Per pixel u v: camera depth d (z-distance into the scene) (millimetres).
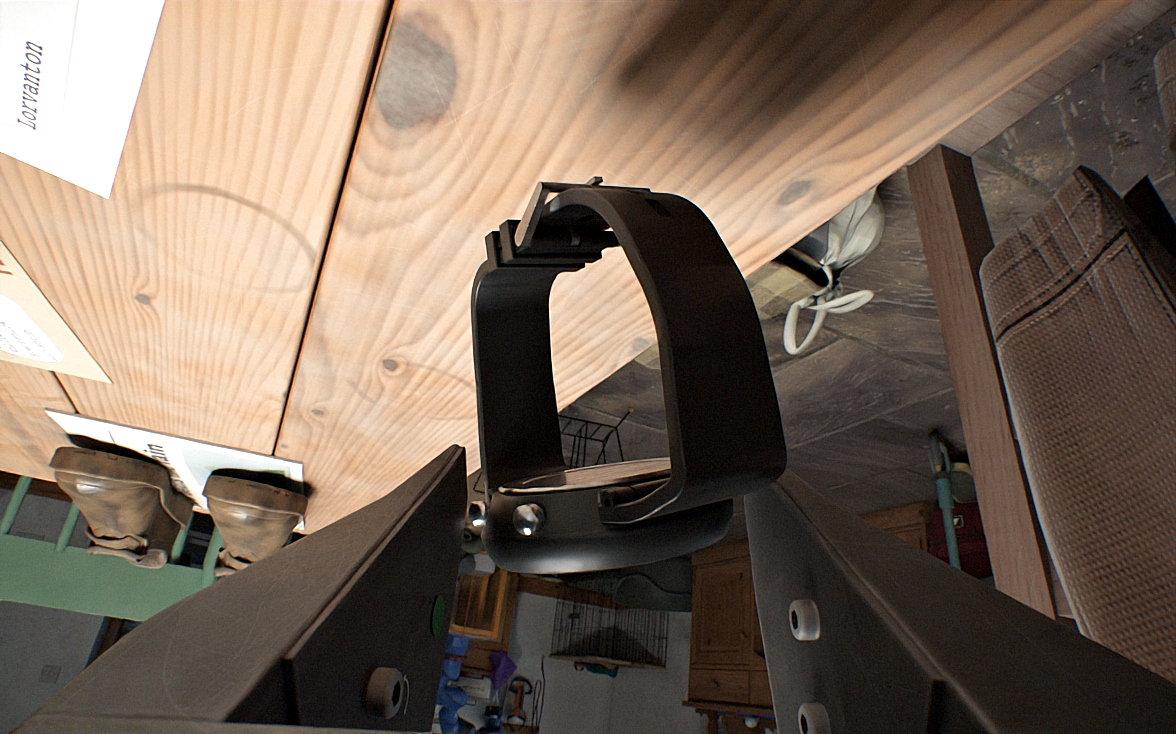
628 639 5387
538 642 5290
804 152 190
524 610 5331
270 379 396
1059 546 345
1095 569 326
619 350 310
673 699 4642
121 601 878
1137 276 331
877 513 2932
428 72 181
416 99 190
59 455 538
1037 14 146
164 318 340
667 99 180
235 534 599
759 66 167
